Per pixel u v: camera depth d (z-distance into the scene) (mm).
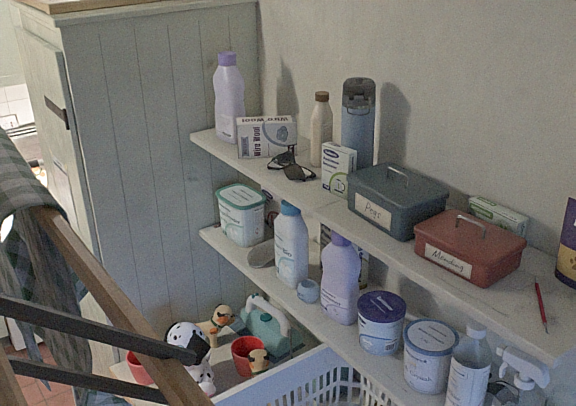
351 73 1558
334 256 1486
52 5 1546
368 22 1455
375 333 1413
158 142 1807
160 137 1805
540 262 1189
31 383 3191
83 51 1583
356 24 1491
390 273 1656
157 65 1715
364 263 1654
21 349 3432
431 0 1279
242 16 1812
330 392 1771
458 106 1301
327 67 1632
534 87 1139
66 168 1794
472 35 1220
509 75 1176
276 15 1757
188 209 1958
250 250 1884
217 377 1953
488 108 1239
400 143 1482
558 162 1143
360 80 1424
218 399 1549
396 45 1400
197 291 2108
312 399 1735
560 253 1117
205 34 1765
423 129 1404
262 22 1826
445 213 1240
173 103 1788
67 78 1595
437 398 1328
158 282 1997
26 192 644
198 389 401
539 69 1121
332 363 1746
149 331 454
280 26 1756
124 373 1976
